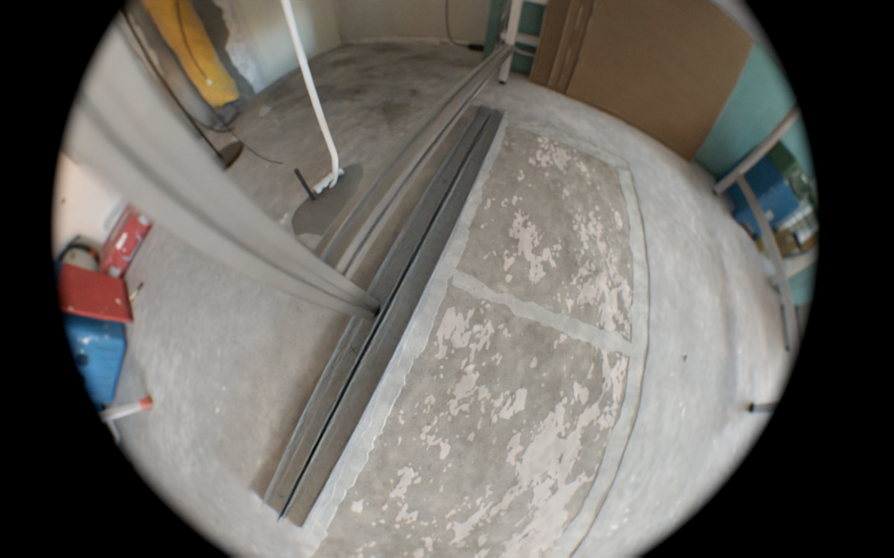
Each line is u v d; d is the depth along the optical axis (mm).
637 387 266
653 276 396
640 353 305
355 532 137
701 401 187
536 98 845
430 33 1331
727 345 236
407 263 409
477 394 306
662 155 702
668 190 569
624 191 550
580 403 276
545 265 430
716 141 555
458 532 148
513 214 499
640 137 763
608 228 477
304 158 620
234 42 724
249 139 733
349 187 537
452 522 163
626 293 382
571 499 161
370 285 386
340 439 251
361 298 282
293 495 153
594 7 500
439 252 446
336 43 1523
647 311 352
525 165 590
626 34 512
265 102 958
